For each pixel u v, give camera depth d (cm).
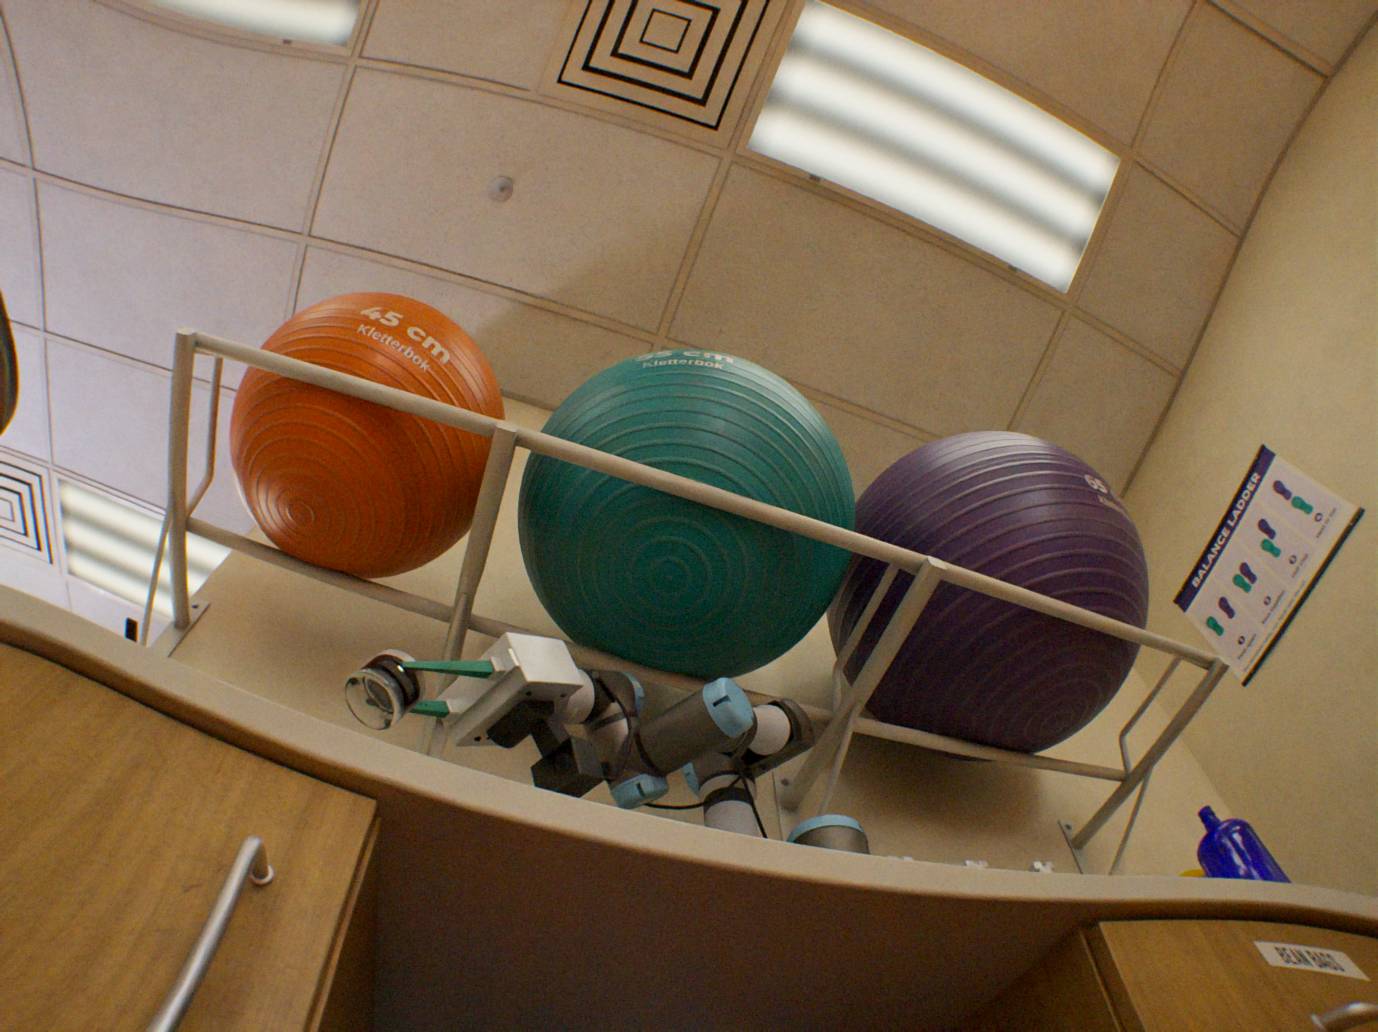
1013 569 110.6
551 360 230.7
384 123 192.1
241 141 189.2
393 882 42.0
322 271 213.1
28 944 22.4
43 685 31.9
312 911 29.7
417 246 211.6
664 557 98.2
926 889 43.4
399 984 49.6
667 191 207.0
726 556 98.7
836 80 190.5
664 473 95.3
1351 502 150.7
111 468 241.3
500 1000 50.0
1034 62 184.5
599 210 209.2
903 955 47.2
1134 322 224.6
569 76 187.8
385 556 100.5
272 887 29.7
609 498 99.4
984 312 224.6
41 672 32.5
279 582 123.0
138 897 25.6
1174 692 202.0
